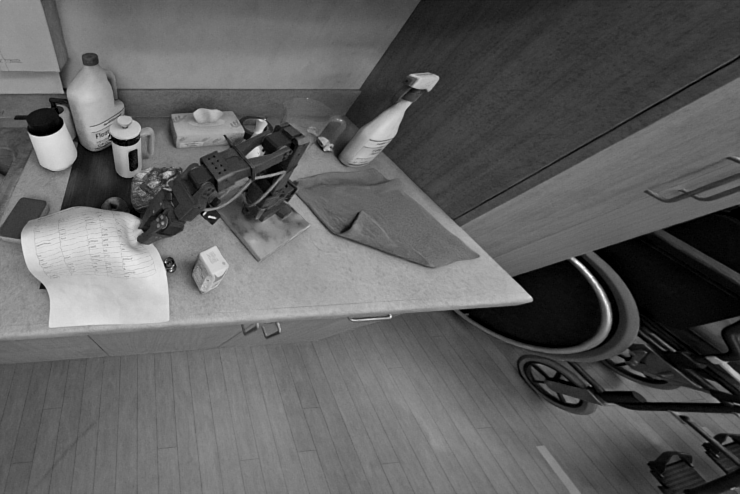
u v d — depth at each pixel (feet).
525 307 3.330
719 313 2.294
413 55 2.204
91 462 2.852
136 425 3.072
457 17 1.893
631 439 3.148
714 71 1.054
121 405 3.192
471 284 1.590
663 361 2.551
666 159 1.405
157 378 3.392
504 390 3.440
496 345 3.813
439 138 2.022
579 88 1.370
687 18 1.096
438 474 2.886
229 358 3.576
